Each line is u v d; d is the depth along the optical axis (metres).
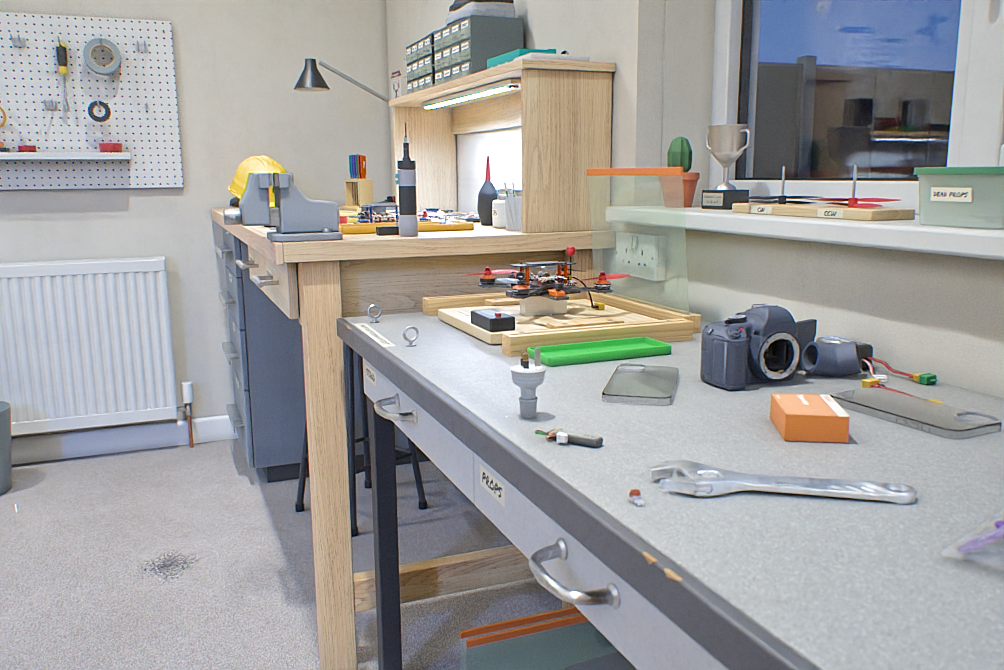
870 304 1.159
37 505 2.690
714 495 0.692
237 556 2.318
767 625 0.496
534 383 0.903
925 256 1.070
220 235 3.220
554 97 1.702
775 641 0.479
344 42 3.268
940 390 1.021
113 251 3.092
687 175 1.606
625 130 1.718
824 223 1.160
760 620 0.502
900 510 0.662
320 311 1.600
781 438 0.843
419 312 1.628
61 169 2.966
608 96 1.746
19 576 2.213
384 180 3.417
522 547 0.880
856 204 1.212
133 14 2.987
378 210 2.230
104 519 2.576
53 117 2.930
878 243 1.075
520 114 2.154
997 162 1.137
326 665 1.728
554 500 0.723
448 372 1.134
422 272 1.710
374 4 3.286
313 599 2.080
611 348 1.260
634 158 1.695
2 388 2.948
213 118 3.141
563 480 0.737
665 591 0.568
